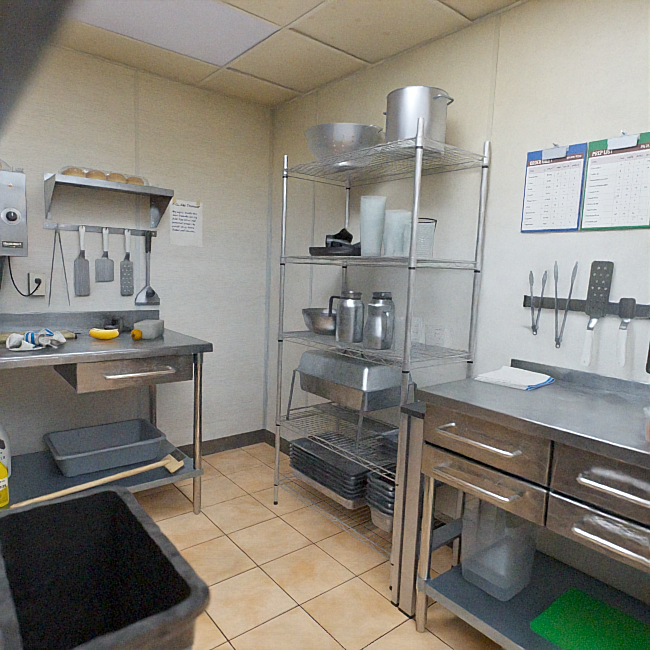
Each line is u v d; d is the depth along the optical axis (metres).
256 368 3.482
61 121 2.536
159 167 2.882
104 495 1.120
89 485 2.174
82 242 2.624
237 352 3.368
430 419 1.616
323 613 1.826
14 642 0.670
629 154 1.640
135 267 2.863
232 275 3.272
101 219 2.714
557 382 1.809
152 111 2.818
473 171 2.122
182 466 2.411
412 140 1.779
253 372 3.470
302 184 3.096
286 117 3.199
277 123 3.284
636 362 1.660
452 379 2.259
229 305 3.285
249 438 3.510
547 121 1.860
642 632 1.485
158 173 2.882
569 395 1.613
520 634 1.473
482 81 2.068
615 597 1.664
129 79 2.719
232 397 3.385
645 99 1.604
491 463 1.443
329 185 2.888
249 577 2.020
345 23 2.147
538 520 1.337
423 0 1.929
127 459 2.473
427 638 1.721
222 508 2.584
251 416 3.504
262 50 2.445
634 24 1.619
